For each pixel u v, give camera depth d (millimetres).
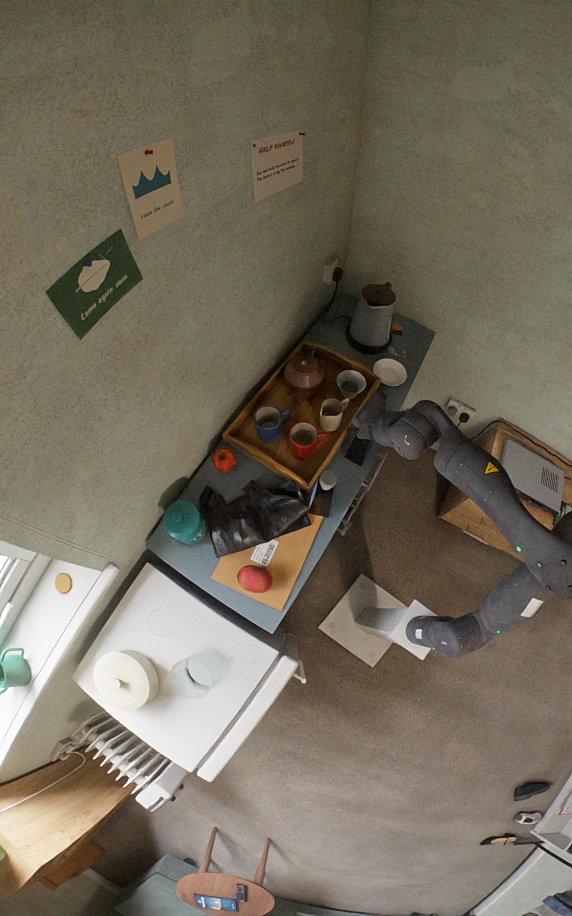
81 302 408
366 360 1190
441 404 1656
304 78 440
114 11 103
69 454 530
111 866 665
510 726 1188
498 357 1220
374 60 506
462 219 859
